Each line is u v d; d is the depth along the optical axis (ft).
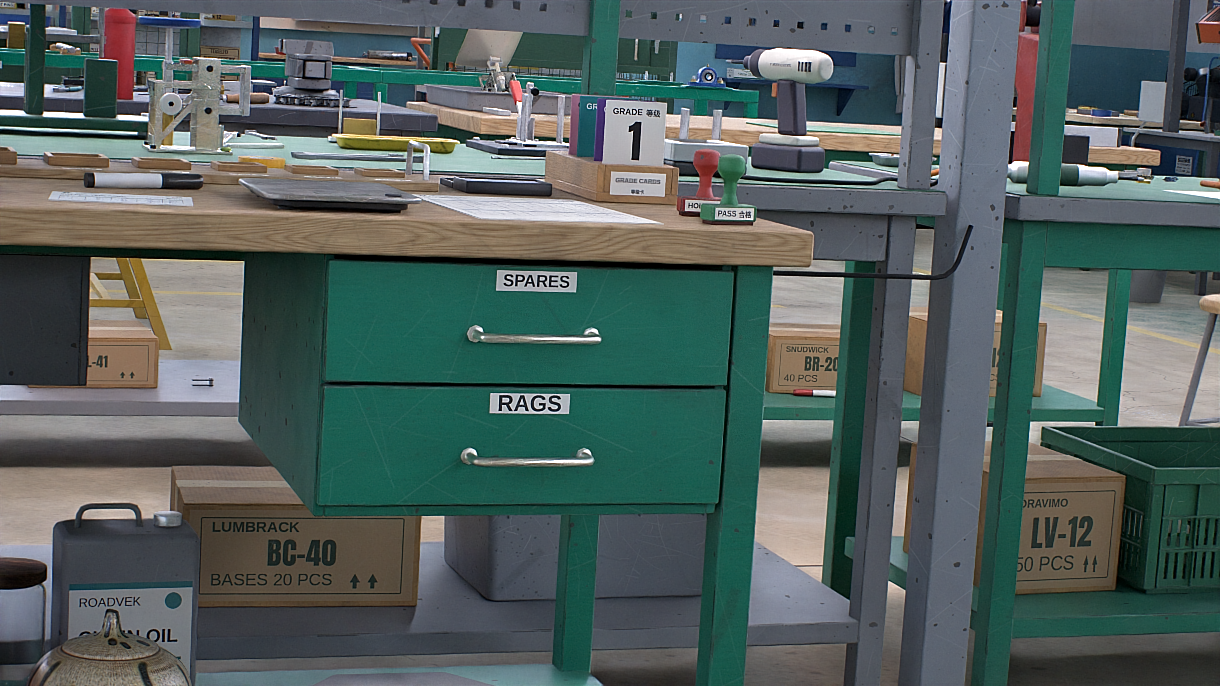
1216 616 12.162
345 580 11.164
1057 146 11.314
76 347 10.293
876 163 13.379
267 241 7.569
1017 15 11.155
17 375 10.230
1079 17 53.424
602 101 9.174
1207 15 36.842
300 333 8.210
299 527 11.068
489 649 10.924
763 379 8.329
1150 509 12.381
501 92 18.135
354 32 48.089
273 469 11.852
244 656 10.560
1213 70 49.736
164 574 8.953
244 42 47.595
